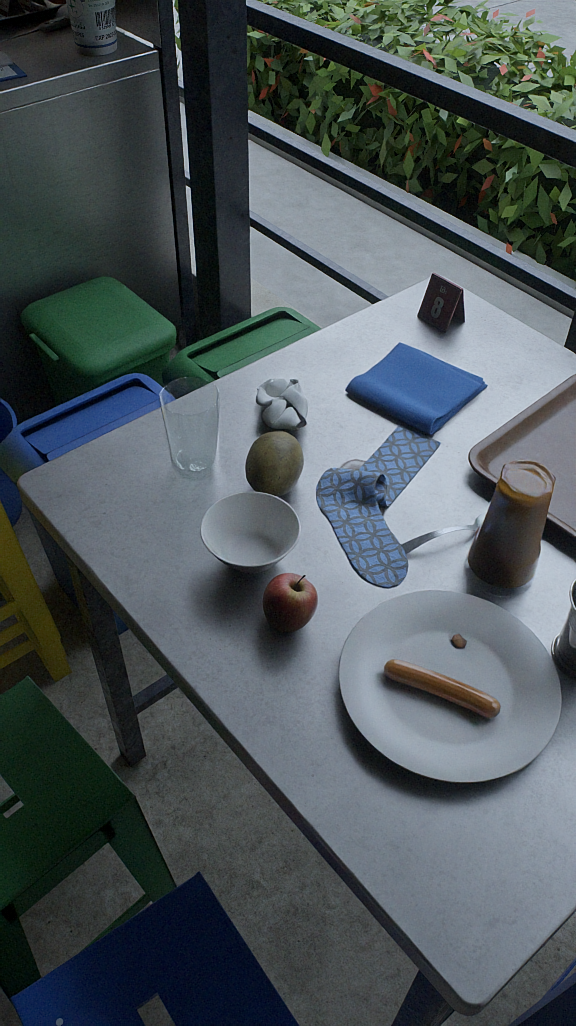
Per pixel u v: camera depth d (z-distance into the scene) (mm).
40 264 1984
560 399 1196
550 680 878
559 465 1120
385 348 1295
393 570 995
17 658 1633
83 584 1207
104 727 1680
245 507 1012
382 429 1168
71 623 1850
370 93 3099
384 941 1415
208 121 1778
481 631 930
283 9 3525
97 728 1679
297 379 1240
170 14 1817
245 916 1440
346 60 1621
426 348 1296
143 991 958
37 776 1134
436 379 1226
